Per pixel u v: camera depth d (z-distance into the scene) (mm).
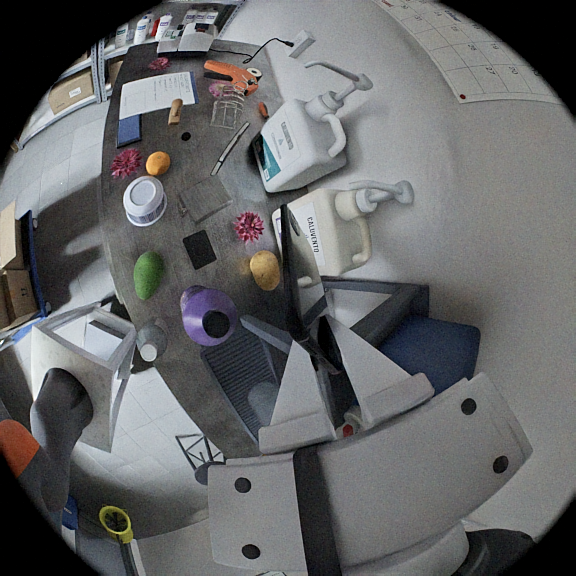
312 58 247
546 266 140
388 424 59
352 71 226
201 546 813
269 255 443
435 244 347
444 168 248
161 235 336
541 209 112
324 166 349
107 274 769
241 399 493
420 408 59
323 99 232
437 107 171
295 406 75
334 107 245
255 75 303
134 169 244
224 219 422
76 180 426
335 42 164
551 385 139
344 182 460
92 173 504
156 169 262
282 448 60
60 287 523
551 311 145
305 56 251
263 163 409
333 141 324
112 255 268
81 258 618
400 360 274
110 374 373
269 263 439
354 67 213
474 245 272
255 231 459
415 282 426
